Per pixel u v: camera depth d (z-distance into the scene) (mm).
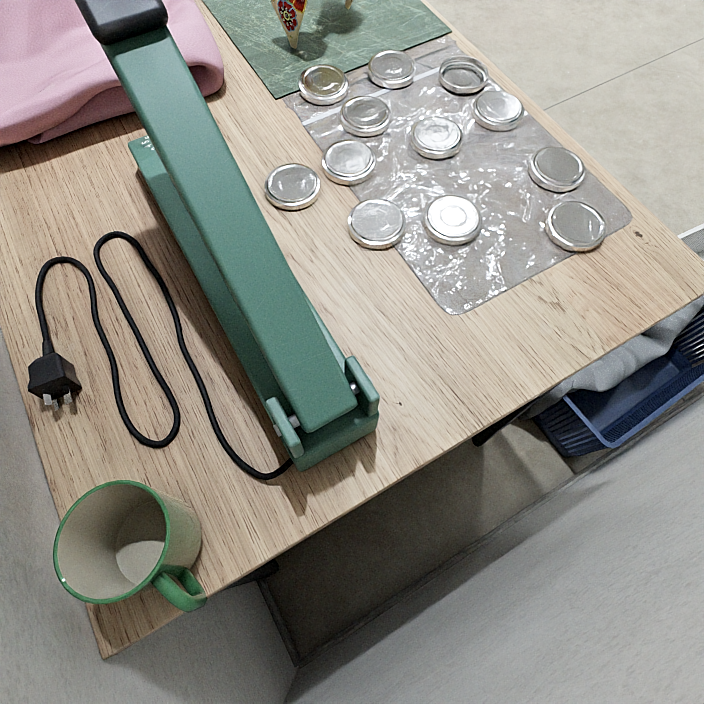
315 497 418
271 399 352
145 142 532
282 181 557
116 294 497
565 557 609
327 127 608
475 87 626
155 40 328
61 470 427
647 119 1804
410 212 551
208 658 579
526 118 617
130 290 506
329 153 575
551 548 695
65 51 653
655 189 1659
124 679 388
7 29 641
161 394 458
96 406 452
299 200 545
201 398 456
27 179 571
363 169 564
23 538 355
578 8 2092
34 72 638
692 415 1069
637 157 1722
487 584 721
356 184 569
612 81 1893
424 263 521
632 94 1861
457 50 673
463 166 581
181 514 356
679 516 500
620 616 368
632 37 2009
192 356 474
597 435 1054
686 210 1620
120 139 599
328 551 1169
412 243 533
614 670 304
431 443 438
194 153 332
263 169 579
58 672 319
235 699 595
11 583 319
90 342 480
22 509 372
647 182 1672
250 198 341
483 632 524
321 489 421
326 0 717
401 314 495
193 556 379
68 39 656
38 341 481
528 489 1232
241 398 456
